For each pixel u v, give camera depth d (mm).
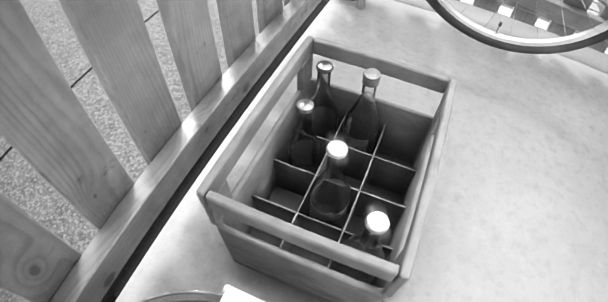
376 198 628
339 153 481
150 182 522
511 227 711
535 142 858
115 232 469
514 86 986
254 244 507
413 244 406
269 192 721
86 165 414
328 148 486
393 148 776
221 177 471
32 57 294
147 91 483
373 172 719
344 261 411
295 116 712
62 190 385
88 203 436
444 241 691
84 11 334
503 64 1046
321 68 602
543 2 954
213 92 640
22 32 275
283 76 570
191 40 539
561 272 648
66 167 382
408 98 930
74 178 400
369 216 426
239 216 434
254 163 590
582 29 953
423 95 940
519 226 712
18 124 302
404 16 1174
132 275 623
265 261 552
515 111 922
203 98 631
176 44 512
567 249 679
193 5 510
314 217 618
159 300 375
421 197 448
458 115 902
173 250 659
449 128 873
